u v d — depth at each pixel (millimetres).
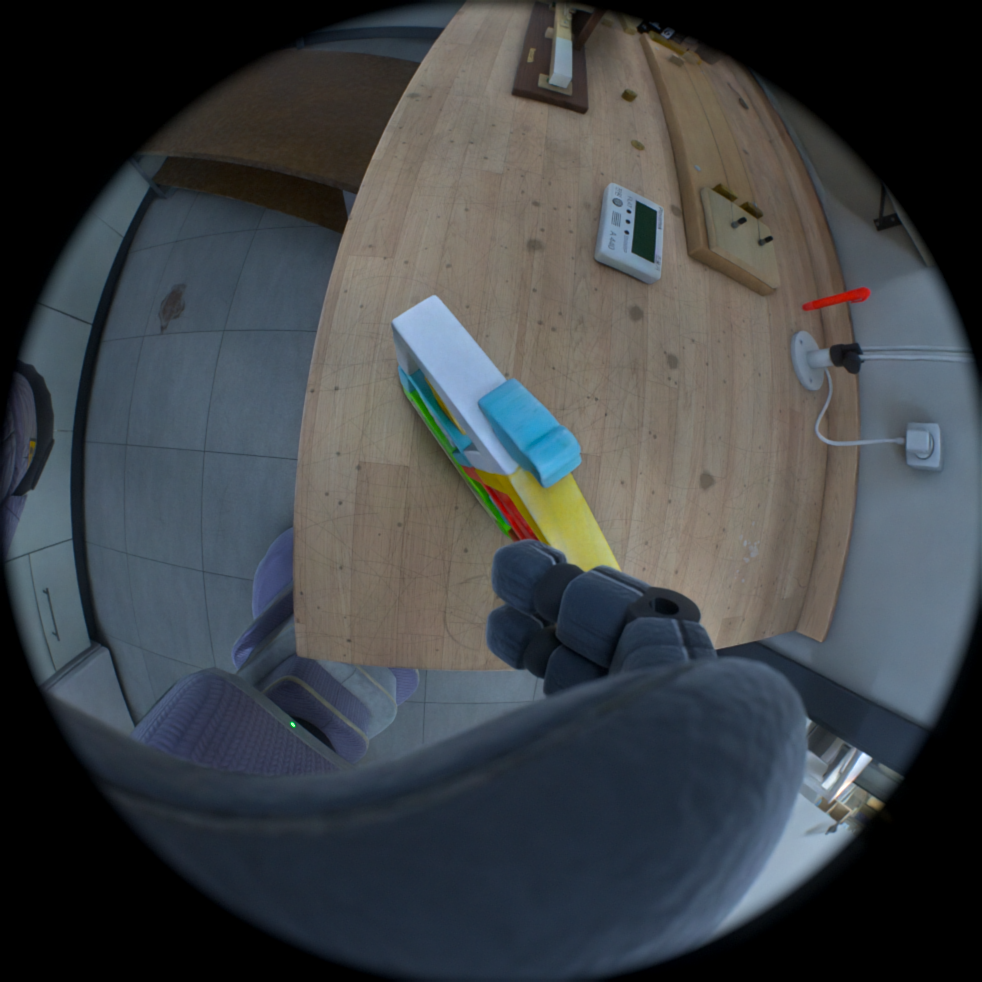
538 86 279
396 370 307
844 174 263
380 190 282
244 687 290
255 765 212
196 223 868
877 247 270
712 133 296
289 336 1032
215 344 972
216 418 1002
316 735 466
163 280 872
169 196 788
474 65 272
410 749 1244
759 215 324
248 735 236
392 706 632
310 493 302
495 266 315
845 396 397
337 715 514
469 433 144
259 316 998
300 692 483
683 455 373
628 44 305
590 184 324
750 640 432
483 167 299
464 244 307
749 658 551
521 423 118
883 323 308
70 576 734
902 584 287
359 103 581
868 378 359
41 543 572
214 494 1023
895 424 315
